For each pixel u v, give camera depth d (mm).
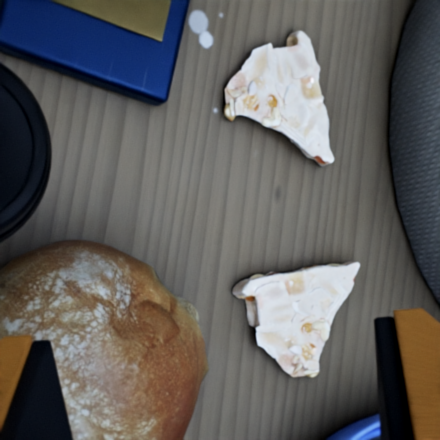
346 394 499
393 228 520
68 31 443
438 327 100
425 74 498
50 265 398
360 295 508
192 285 470
